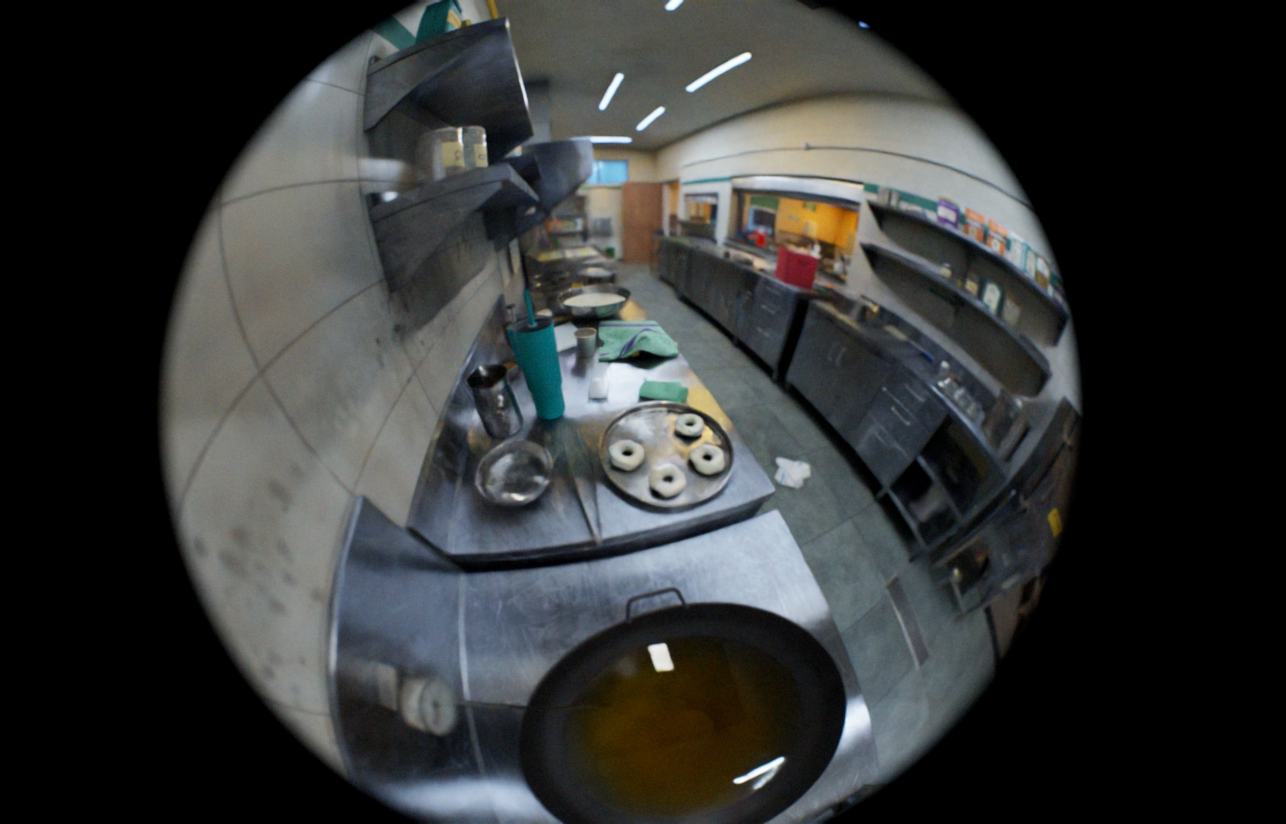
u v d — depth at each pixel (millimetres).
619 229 5797
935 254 801
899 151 591
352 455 258
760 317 2176
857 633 716
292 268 130
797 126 1336
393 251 317
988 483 606
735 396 2125
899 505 1047
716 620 380
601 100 1889
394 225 288
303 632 76
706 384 2252
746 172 2403
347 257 232
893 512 1175
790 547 467
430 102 248
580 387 801
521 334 529
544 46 666
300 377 171
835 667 231
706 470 547
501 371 632
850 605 844
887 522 1136
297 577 107
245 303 70
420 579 307
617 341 999
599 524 462
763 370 2423
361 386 294
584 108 2109
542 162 1455
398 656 179
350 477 246
